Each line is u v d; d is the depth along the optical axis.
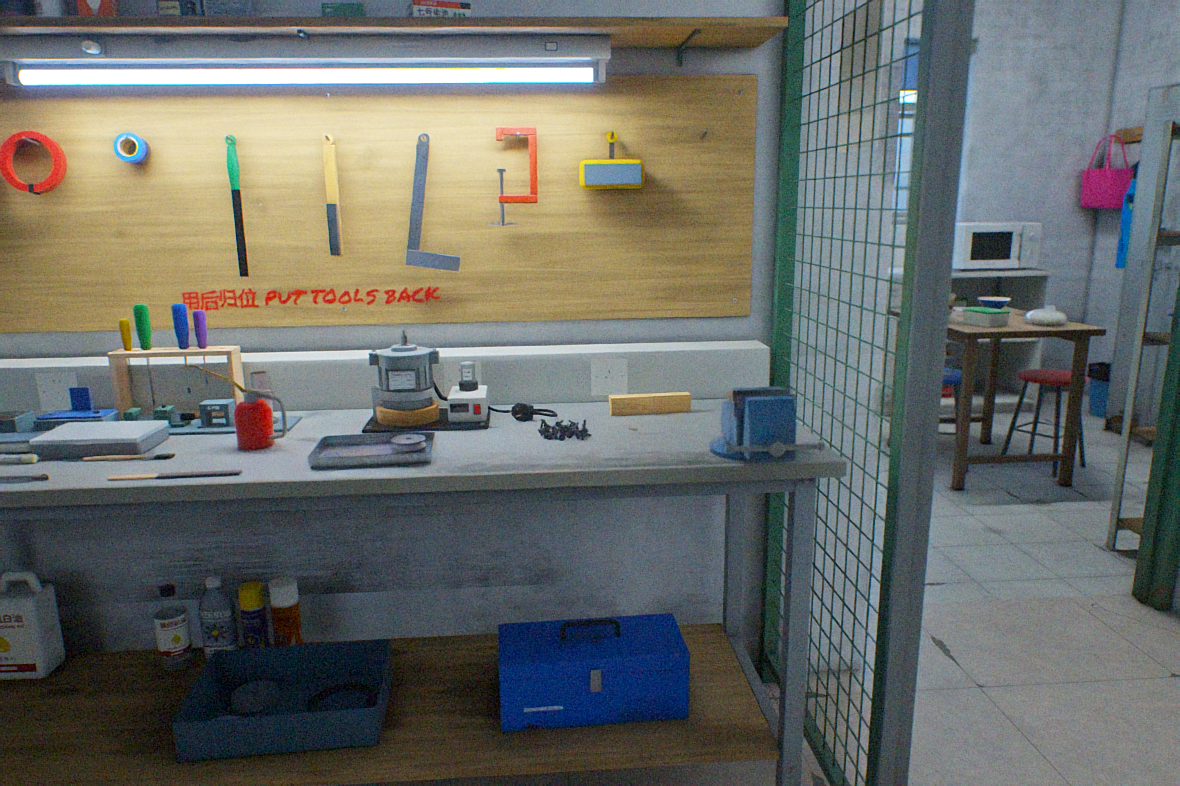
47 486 1.439
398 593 2.198
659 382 1.982
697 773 1.934
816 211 2.045
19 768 1.675
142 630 2.173
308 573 2.168
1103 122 5.230
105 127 1.874
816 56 1.962
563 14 1.903
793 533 1.584
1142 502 3.588
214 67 1.877
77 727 1.804
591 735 1.753
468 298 2.017
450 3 1.780
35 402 1.892
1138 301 4.384
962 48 1.204
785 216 2.003
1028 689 2.245
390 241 1.974
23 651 1.963
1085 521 3.389
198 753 1.682
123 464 1.556
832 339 2.122
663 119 1.953
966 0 1.189
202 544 2.131
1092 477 3.913
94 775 1.651
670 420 1.811
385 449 1.620
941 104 1.208
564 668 1.746
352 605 2.197
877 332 2.126
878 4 1.517
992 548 3.143
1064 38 5.096
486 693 1.908
